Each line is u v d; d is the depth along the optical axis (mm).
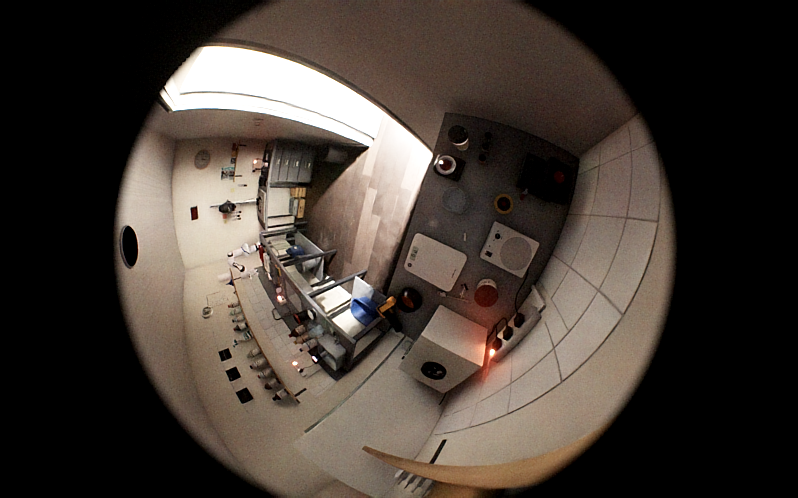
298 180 2113
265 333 1218
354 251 2075
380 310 766
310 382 984
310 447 172
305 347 1201
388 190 1641
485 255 471
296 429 504
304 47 143
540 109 205
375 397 455
